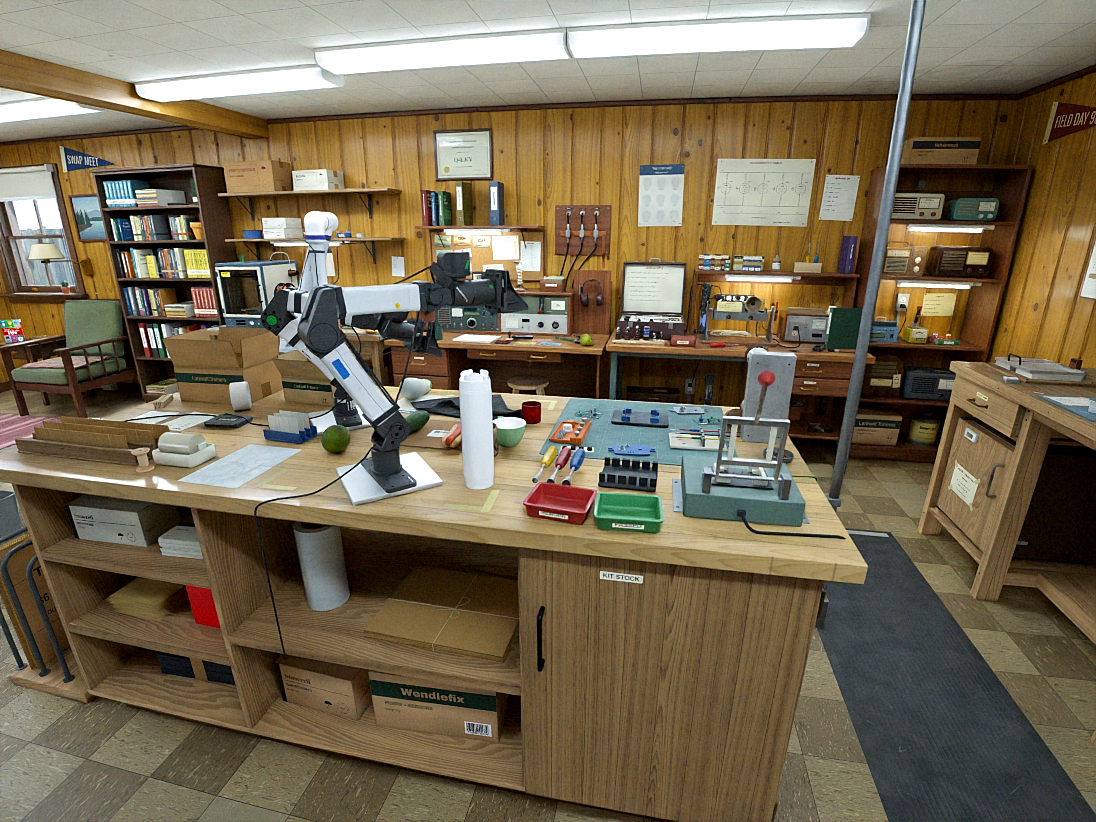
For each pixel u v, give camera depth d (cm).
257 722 150.4
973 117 317.3
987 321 324.3
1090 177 252.2
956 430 247.9
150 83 291.1
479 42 234.0
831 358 312.6
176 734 158.9
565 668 116.2
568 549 102.9
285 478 125.2
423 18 215.0
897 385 346.9
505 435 141.0
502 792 144.0
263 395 186.0
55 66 254.9
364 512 110.1
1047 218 282.1
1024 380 209.1
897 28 217.6
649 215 372.3
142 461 127.6
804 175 345.7
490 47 234.3
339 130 395.7
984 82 288.3
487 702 141.4
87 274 477.7
